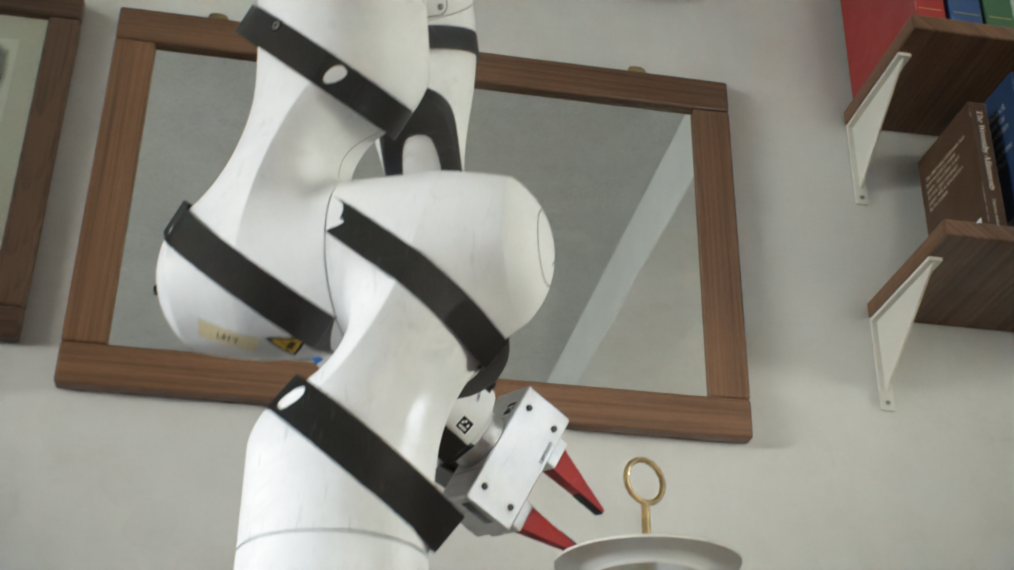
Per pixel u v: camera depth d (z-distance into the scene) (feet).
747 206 5.954
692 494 5.284
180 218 2.844
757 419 5.487
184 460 4.959
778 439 5.464
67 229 5.285
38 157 5.321
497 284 2.685
